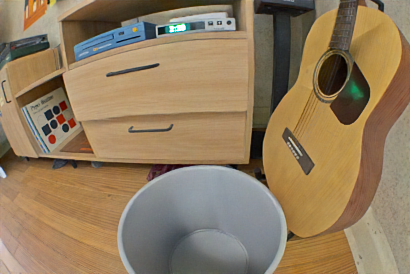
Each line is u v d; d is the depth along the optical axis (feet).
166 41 1.250
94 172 2.364
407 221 0.510
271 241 0.814
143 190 1.017
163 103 1.437
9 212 1.320
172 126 1.644
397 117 0.515
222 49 1.155
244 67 1.219
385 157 0.902
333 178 0.731
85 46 1.303
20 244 0.961
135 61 1.234
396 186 0.728
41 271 0.810
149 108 1.471
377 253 0.686
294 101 1.257
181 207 1.307
